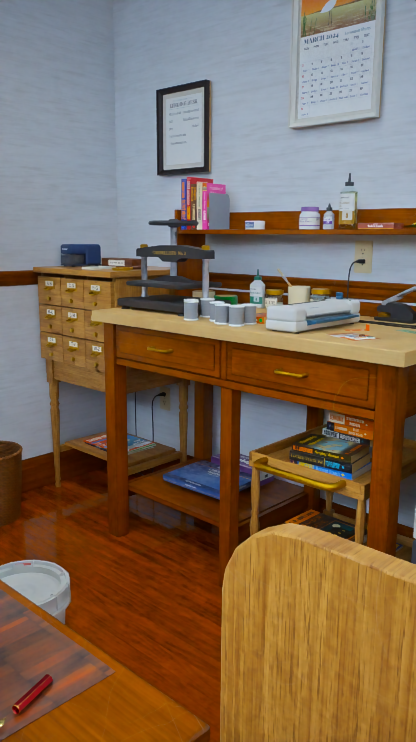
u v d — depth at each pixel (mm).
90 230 3115
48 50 2821
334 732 387
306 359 1842
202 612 2074
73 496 2987
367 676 365
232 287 2759
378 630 355
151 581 2257
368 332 1913
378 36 2126
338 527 2086
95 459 3317
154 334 2270
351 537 2017
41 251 2938
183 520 2743
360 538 1851
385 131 2202
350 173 2182
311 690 395
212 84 2686
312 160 2413
